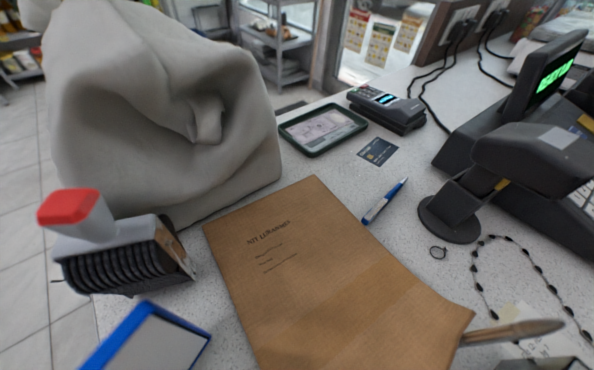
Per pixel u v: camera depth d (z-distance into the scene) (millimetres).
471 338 193
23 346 958
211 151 251
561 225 304
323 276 283
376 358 227
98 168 197
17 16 2230
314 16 2087
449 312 231
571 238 301
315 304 262
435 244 319
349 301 264
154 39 210
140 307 133
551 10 657
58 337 981
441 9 623
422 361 216
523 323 152
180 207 304
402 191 384
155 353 157
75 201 147
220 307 263
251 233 322
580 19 648
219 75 248
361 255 302
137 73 173
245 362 230
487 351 239
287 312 256
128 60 169
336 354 231
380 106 493
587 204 302
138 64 172
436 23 646
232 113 271
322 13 2040
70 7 200
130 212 265
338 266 292
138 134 231
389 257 299
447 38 682
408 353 224
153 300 267
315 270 288
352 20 1889
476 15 724
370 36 1825
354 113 515
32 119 2068
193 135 244
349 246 310
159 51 198
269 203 357
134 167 220
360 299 266
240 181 341
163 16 246
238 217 339
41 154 1756
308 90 2510
